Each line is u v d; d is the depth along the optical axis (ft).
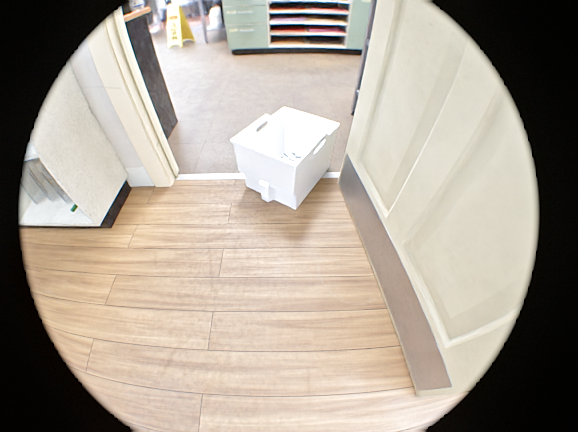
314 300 2.681
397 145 2.102
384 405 1.970
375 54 2.186
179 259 3.046
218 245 3.181
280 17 8.171
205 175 4.114
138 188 3.945
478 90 1.135
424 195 1.790
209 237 3.267
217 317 2.567
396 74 1.932
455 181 1.486
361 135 2.803
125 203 3.719
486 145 1.194
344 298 2.688
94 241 3.231
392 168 2.238
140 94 2.862
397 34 1.817
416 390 1.984
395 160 2.168
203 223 3.429
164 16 17.539
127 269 2.945
